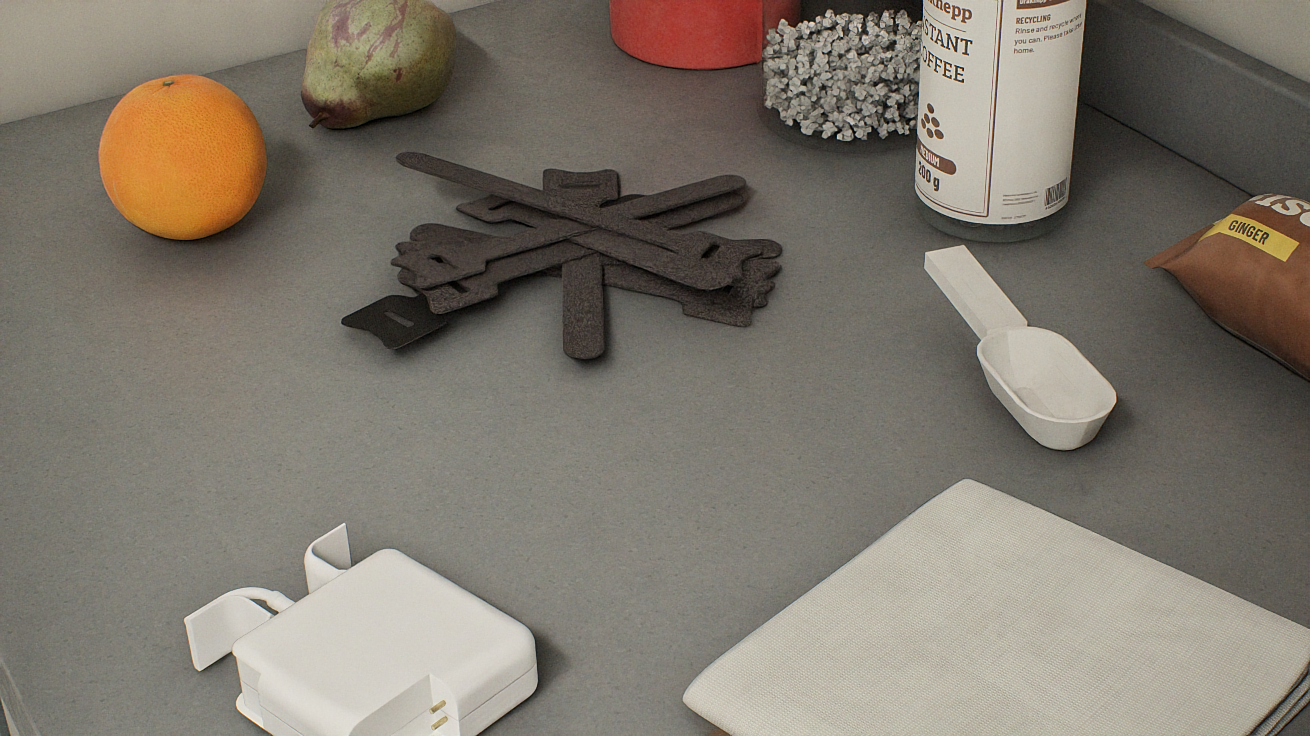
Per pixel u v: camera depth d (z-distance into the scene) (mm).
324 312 909
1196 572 740
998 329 838
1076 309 893
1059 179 934
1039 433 796
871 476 795
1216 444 806
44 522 785
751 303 900
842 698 674
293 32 1163
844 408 834
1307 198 940
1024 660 691
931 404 835
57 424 841
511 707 684
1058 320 886
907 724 664
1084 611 708
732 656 689
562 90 1093
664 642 716
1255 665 679
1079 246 939
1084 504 776
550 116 1067
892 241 948
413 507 786
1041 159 920
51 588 751
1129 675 683
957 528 749
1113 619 704
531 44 1144
